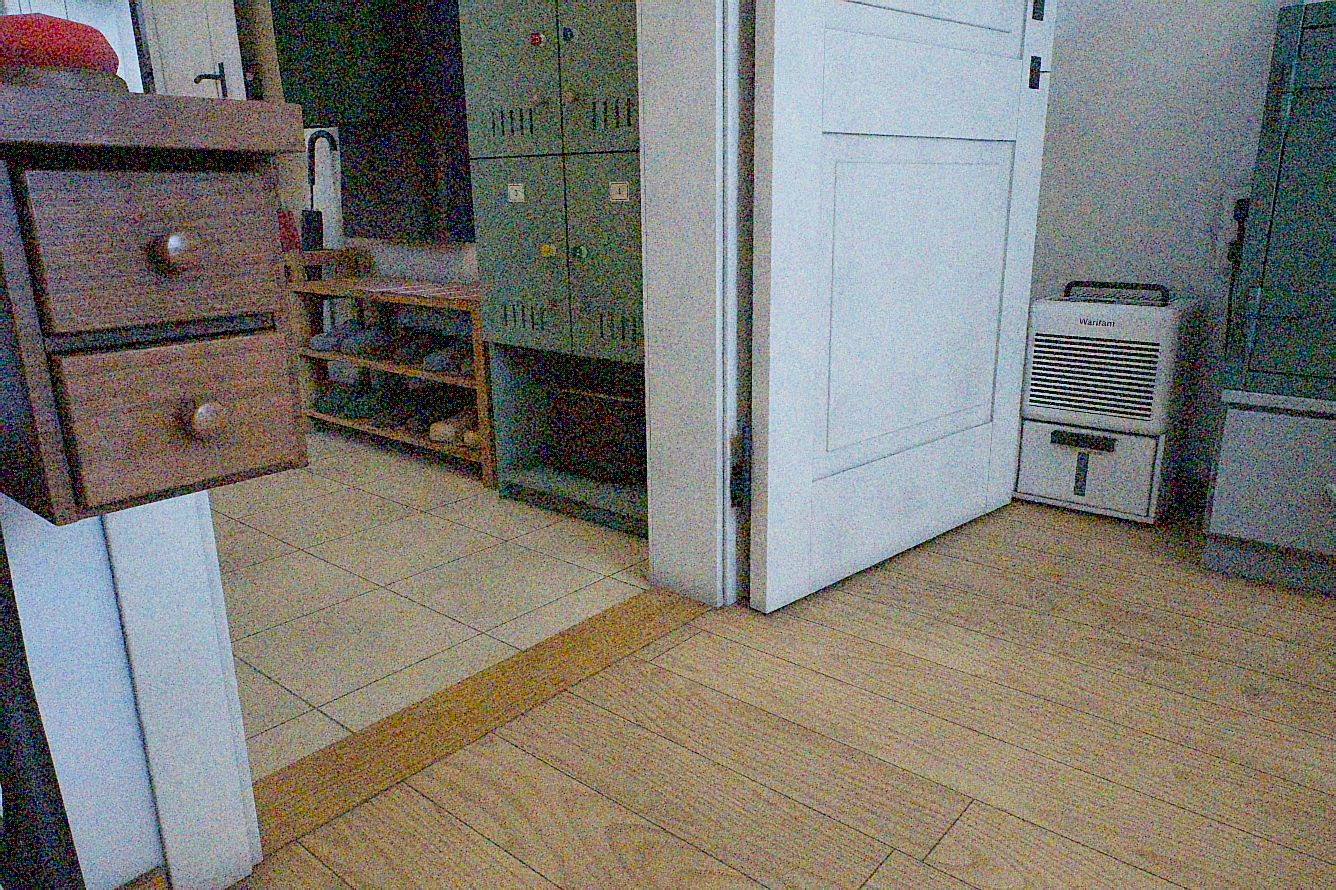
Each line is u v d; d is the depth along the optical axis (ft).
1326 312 5.019
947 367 6.057
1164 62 6.551
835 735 4.106
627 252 5.830
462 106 7.932
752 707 4.334
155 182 1.474
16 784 1.645
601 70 5.653
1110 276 7.068
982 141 5.863
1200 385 6.829
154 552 2.880
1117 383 6.429
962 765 3.885
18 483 1.571
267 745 4.095
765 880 3.255
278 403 1.686
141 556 2.853
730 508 5.233
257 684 4.605
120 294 1.462
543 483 6.977
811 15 4.566
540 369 7.391
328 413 9.130
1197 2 6.356
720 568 5.323
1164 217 6.751
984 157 5.914
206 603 3.030
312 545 6.414
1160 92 6.604
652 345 5.255
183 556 2.949
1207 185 6.538
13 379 1.462
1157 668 4.645
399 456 8.556
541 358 7.380
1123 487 6.575
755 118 4.604
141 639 2.894
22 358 1.411
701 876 3.277
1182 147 6.587
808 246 4.876
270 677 4.670
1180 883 3.226
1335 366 5.044
